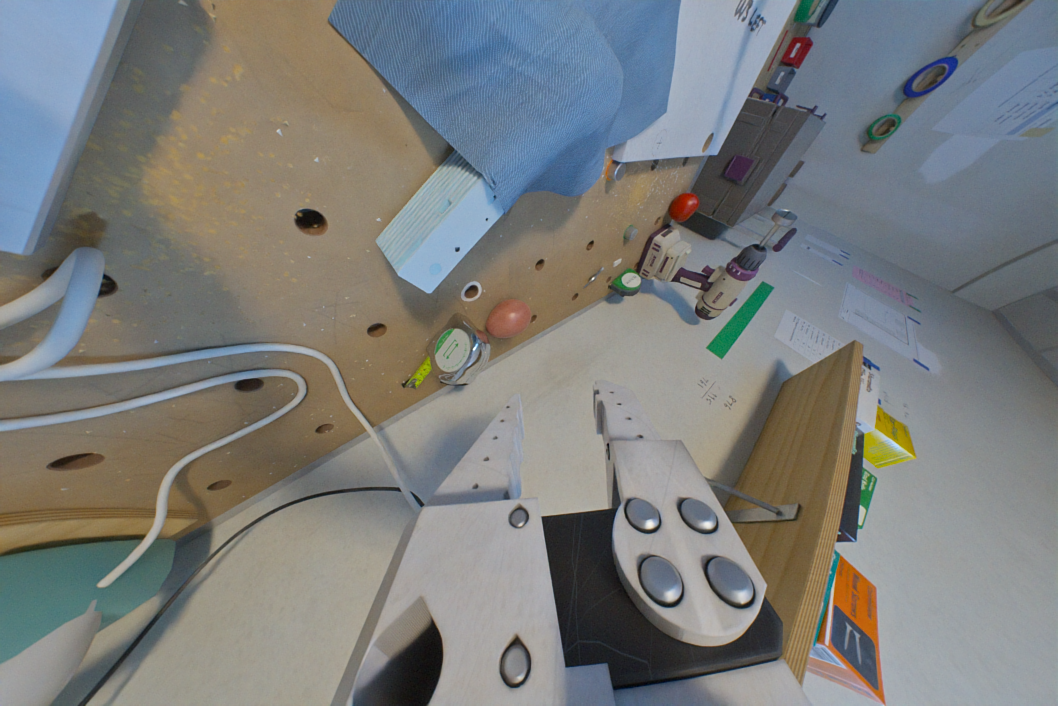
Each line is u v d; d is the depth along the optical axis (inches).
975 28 31.47
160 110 3.86
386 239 7.87
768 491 12.62
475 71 5.86
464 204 7.02
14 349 4.38
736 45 11.75
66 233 3.97
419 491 13.99
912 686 9.85
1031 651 11.09
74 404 5.39
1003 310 37.59
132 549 7.72
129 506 7.83
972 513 15.24
